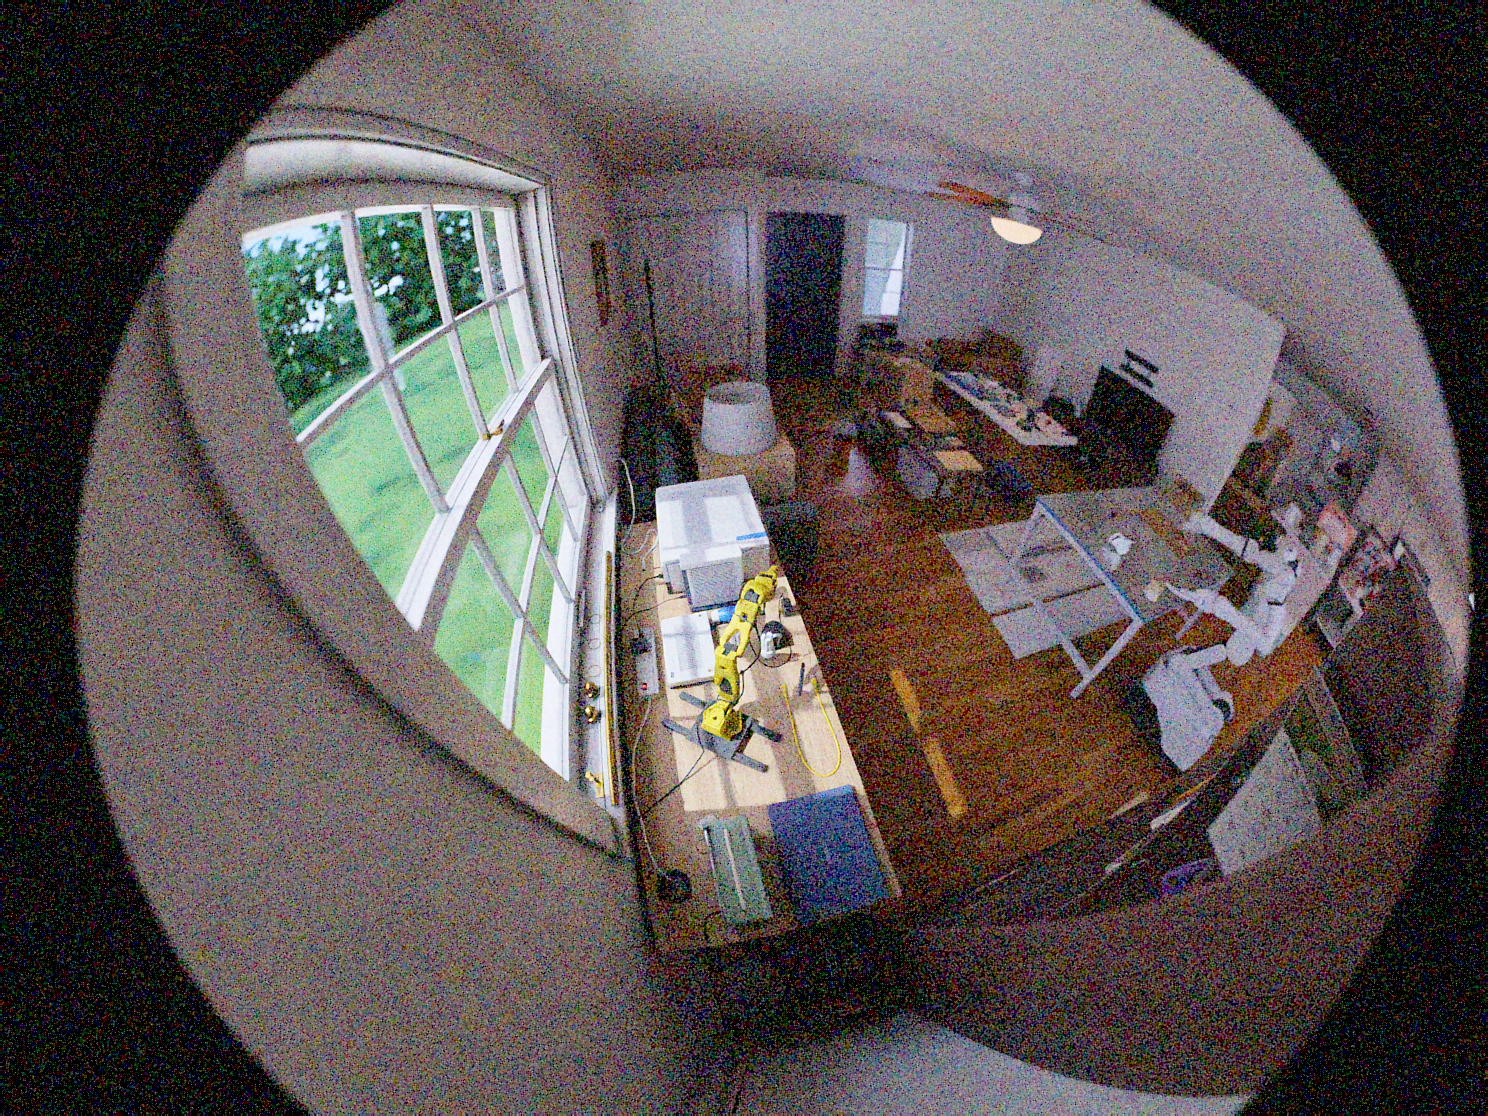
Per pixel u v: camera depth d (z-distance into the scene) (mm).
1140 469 2852
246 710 111
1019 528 2852
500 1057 176
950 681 2091
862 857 881
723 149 1668
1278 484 3118
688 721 1152
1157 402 2545
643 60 456
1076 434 3487
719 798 1007
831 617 2380
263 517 134
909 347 4641
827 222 3448
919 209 3401
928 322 4533
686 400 2593
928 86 590
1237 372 1735
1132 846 662
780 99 862
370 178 183
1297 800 191
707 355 3737
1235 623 1162
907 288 4150
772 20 312
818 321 4327
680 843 923
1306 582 1664
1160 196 687
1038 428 2542
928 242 3727
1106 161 660
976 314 4512
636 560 1584
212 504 91
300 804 136
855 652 2222
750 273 3198
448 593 493
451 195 407
